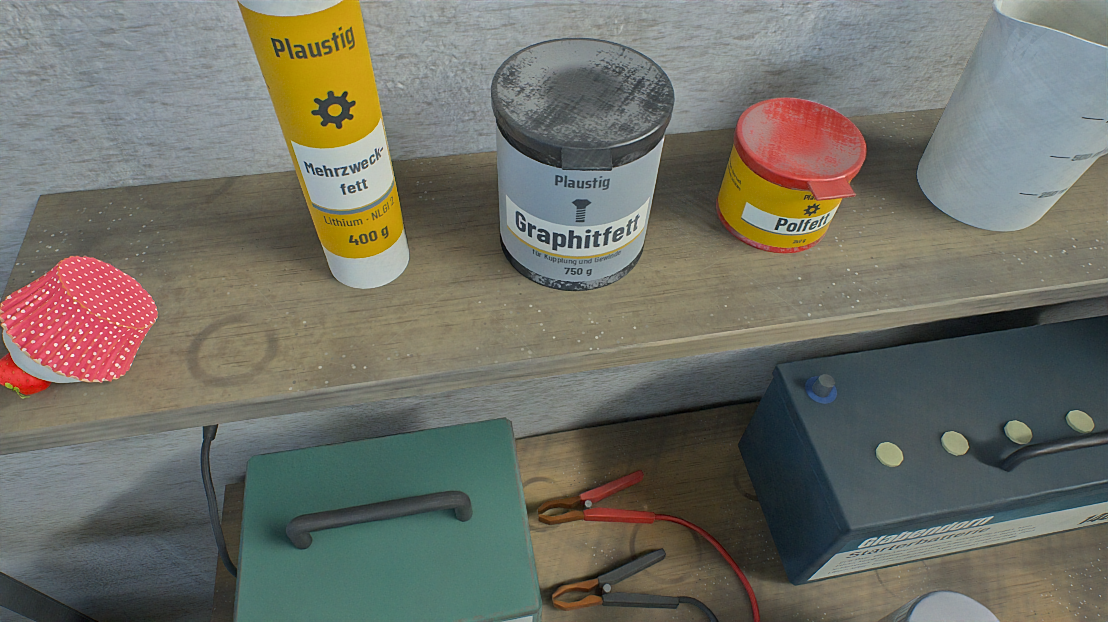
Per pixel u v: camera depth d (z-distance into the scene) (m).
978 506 0.679
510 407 0.870
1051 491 0.690
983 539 0.802
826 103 0.571
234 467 0.858
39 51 0.419
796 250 0.485
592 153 0.361
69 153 0.477
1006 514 0.728
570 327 0.440
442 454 0.707
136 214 0.487
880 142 0.564
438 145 0.530
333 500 0.673
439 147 0.532
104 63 0.433
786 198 0.447
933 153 0.511
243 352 0.420
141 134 0.476
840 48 0.530
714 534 0.848
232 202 0.497
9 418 0.388
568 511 0.859
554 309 0.448
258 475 0.686
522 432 0.929
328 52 0.322
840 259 0.484
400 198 0.506
